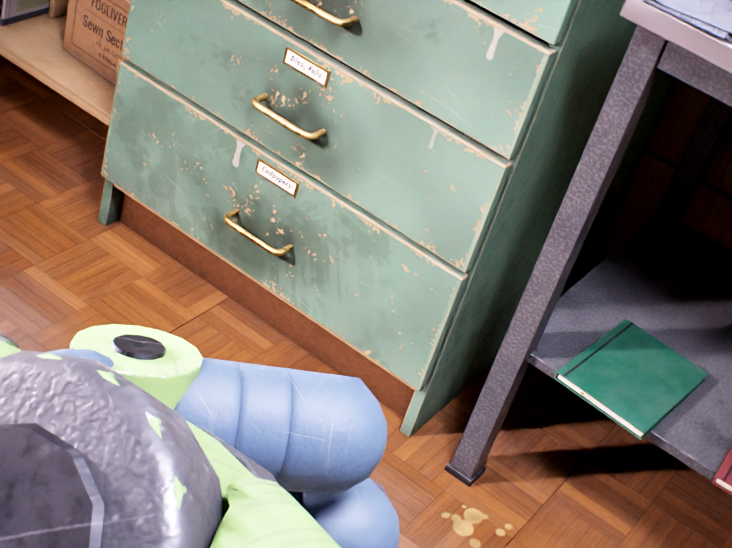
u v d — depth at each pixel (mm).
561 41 1600
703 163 2150
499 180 1704
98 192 2293
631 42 1537
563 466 2042
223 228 2029
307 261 1953
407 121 1753
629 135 1613
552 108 1701
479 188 1726
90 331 140
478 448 1911
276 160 1916
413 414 1973
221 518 68
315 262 1945
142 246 2202
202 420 136
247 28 1852
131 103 2043
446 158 1739
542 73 1610
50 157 2339
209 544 65
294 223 1940
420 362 1900
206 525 65
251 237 1948
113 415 66
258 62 1863
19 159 2308
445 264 1817
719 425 1803
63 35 2374
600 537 1936
